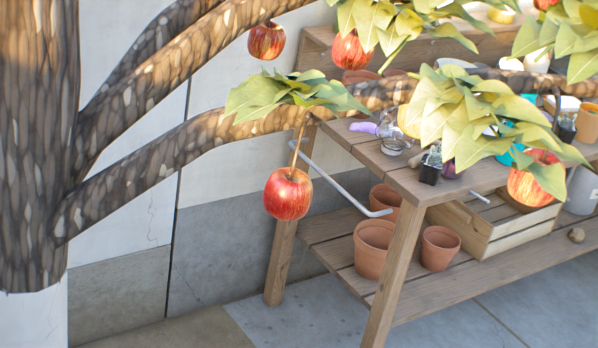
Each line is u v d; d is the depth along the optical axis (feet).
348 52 3.635
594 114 8.434
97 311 8.292
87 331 8.363
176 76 3.834
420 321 9.715
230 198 8.544
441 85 2.808
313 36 7.665
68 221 3.933
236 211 8.704
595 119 8.289
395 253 7.402
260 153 8.441
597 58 2.360
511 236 9.226
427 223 9.566
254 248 9.202
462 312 9.996
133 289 8.422
